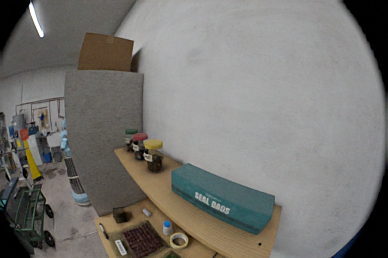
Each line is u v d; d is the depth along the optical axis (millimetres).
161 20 454
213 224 196
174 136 487
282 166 220
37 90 1265
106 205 536
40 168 1292
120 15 947
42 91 1445
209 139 369
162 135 547
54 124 2035
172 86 455
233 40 254
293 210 183
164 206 245
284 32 149
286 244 164
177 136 473
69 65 1996
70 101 340
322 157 139
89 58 395
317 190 138
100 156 504
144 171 390
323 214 101
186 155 453
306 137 172
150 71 561
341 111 91
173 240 457
